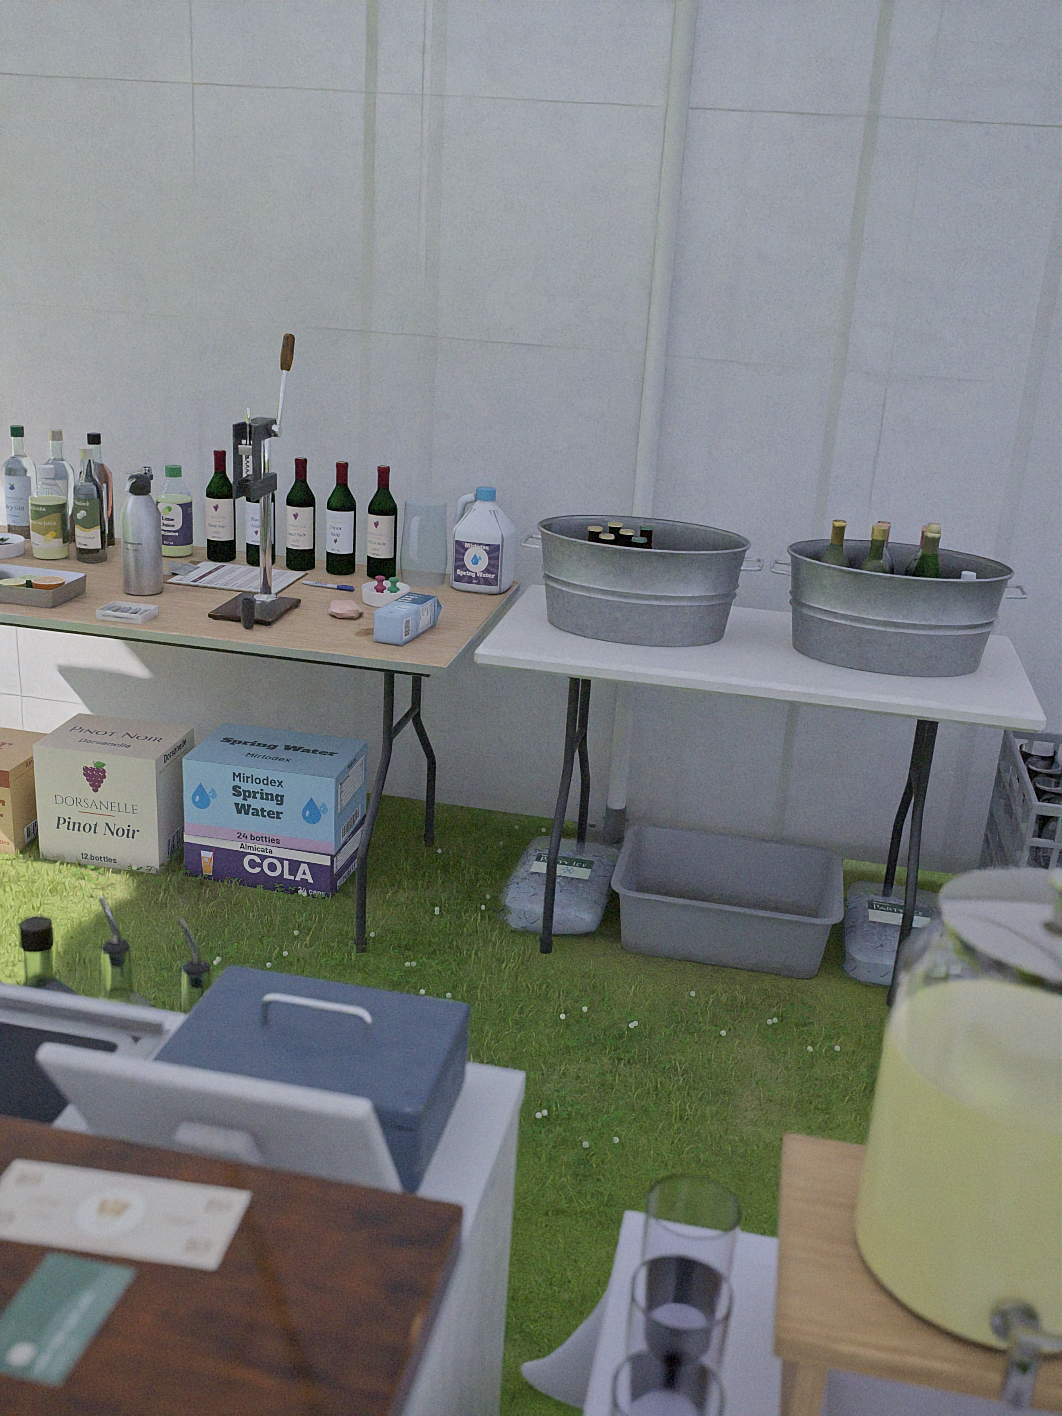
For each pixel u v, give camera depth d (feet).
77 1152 2.951
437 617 10.419
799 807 12.545
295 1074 3.930
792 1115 9.032
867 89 10.536
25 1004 4.635
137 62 11.567
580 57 10.863
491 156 11.232
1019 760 10.533
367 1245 2.740
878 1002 10.430
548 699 12.676
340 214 11.634
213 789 11.320
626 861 11.155
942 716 9.418
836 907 10.614
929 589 9.620
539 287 11.494
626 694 12.271
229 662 13.220
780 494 11.653
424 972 10.444
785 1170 3.783
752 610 11.376
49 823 11.703
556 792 12.974
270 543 10.471
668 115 10.688
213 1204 2.822
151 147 11.777
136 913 11.030
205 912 11.113
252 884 11.554
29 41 11.675
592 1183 8.276
